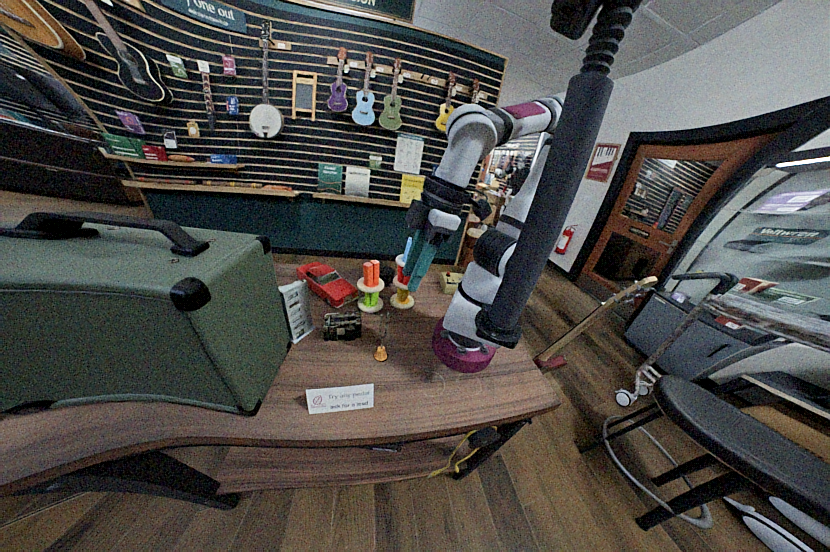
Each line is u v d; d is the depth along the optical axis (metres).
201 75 1.327
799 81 1.213
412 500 0.694
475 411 0.398
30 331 0.185
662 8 1.322
